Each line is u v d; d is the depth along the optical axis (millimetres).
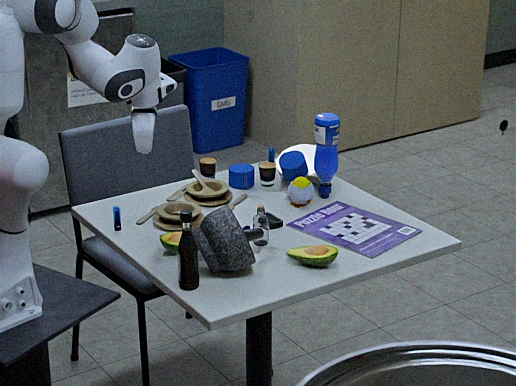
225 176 2932
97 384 3270
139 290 2910
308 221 2636
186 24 5213
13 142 2046
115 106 4430
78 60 2439
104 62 2416
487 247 4174
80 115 4353
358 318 3648
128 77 2402
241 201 2768
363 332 3561
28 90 4139
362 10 4928
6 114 2042
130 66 2412
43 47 4161
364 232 2575
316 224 2619
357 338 3524
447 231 4313
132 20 4340
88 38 2250
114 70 2396
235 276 2370
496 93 6056
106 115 4421
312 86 4914
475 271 3981
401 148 5219
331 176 2743
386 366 1730
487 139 5338
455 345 1794
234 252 2307
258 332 2727
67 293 2272
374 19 4987
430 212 4491
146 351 2983
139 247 2510
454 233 4295
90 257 3129
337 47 4919
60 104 4285
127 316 3661
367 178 4850
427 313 3683
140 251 2489
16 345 2075
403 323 3618
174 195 2788
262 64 5099
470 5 5307
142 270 2425
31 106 4217
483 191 4706
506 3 6421
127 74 2403
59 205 4443
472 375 1706
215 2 5264
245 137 5371
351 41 4954
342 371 1731
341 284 2362
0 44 1992
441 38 5273
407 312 3689
